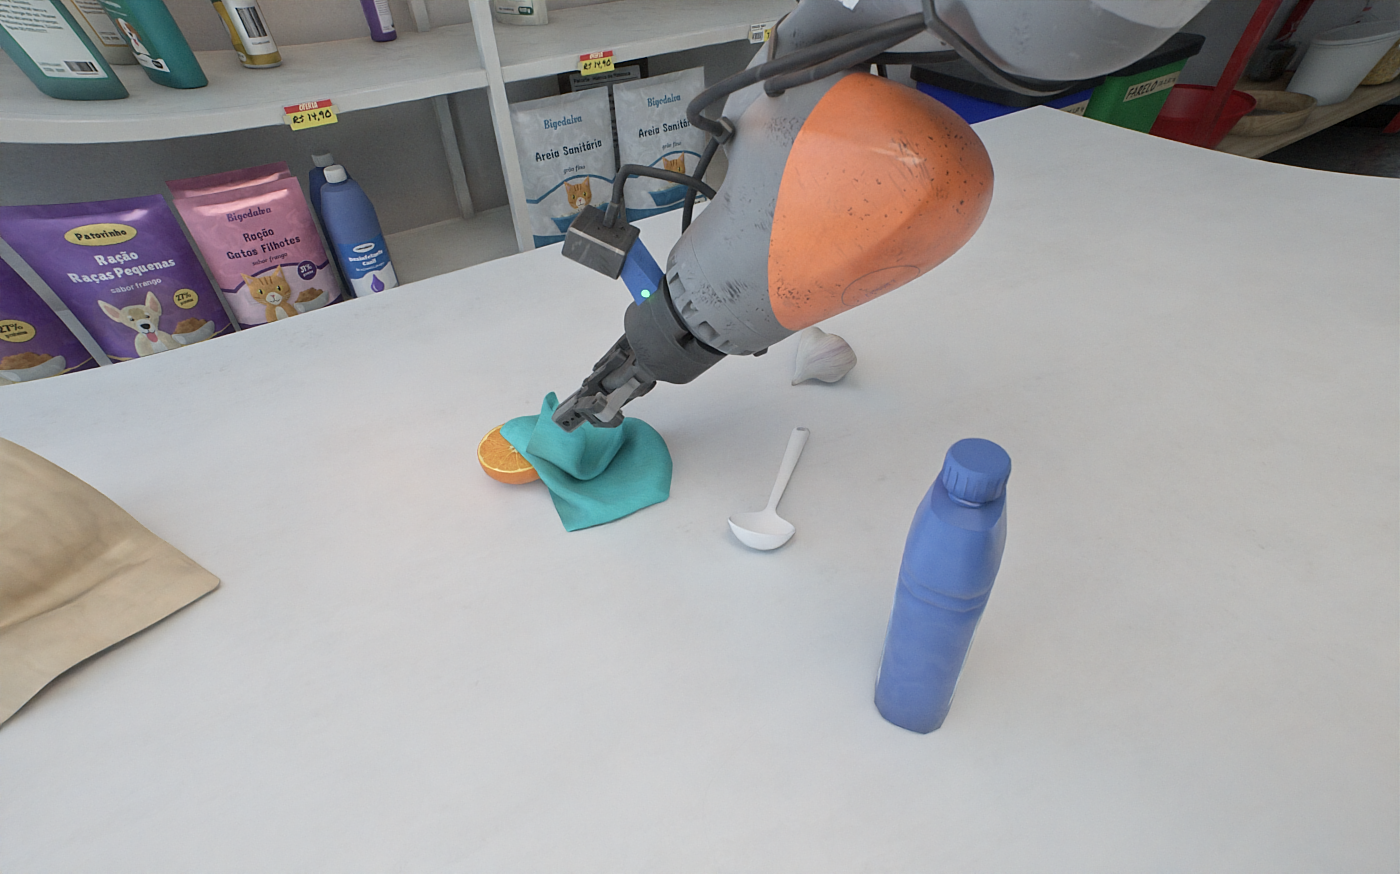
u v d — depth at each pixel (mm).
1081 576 579
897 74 2273
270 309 1243
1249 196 1120
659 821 444
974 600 394
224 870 432
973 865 423
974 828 438
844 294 450
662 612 559
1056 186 1171
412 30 1483
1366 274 926
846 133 400
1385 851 440
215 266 1185
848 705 499
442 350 844
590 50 1296
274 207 1187
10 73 1097
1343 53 2898
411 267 1505
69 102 1036
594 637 543
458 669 526
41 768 487
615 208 500
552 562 599
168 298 1156
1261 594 563
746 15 1494
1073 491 650
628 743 481
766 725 489
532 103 1351
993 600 563
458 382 795
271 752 482
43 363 1122
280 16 1361
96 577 594
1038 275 951
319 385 796
